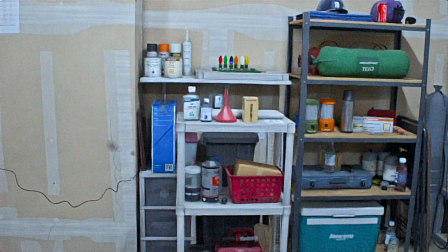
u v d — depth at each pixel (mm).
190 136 2923
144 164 2797
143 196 2770
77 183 2686
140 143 2773
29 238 2724
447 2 3110
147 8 2975
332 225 2930
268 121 2214
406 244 2931
